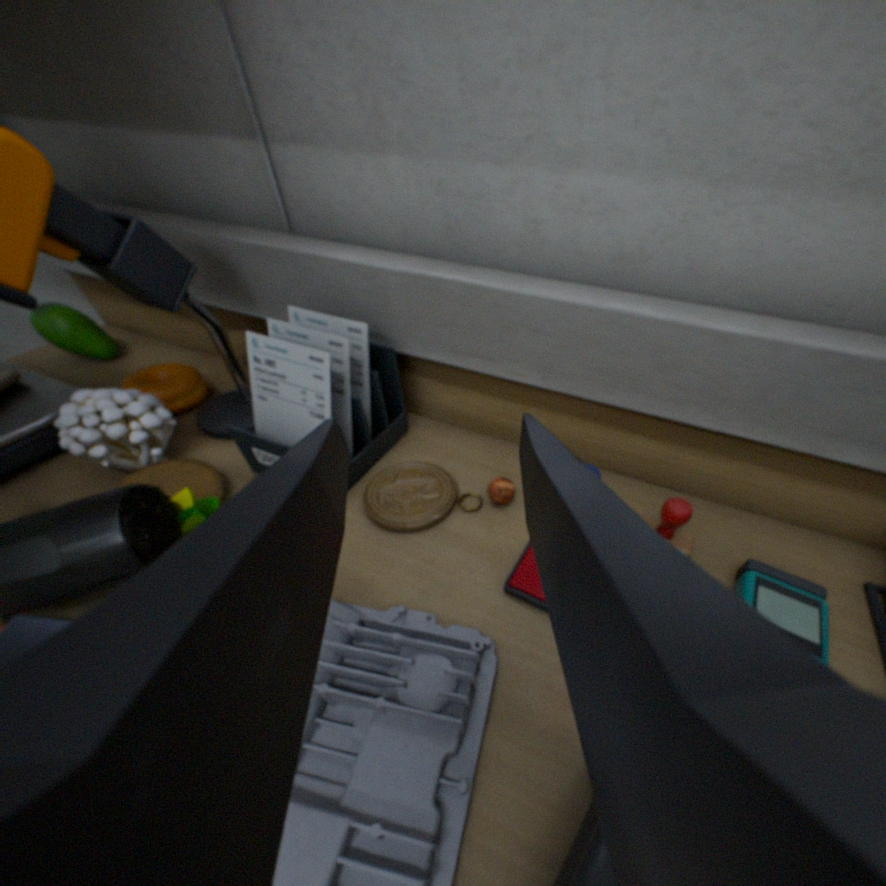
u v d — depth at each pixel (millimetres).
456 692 270
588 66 268
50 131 488
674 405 355
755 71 241
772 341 292
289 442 414
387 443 473
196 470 417
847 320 303
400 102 324
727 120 259
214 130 403
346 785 245
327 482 66
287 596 56
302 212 425
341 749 258
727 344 305
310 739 261
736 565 379
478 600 345
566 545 56
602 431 435
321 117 355
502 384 446
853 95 233
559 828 240
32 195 280
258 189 428
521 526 405
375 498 412
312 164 387
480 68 290
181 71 377
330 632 285
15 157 268
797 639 298
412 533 394
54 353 623
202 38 351
